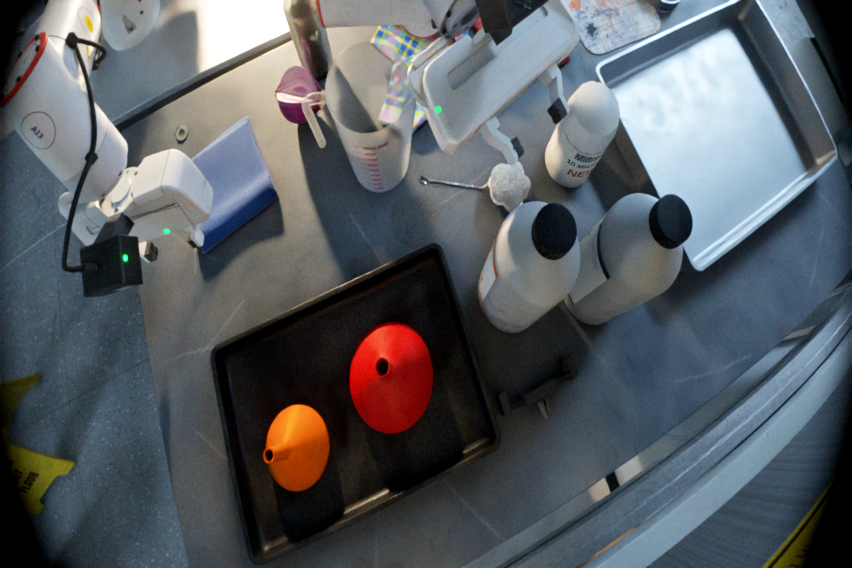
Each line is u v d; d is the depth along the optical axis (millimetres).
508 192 621
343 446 535
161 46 818
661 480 578
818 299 578
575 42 439
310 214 614
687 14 705
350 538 512
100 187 409
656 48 653
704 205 614
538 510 518
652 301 581
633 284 417
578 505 1119
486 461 533
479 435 538
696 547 435
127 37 800
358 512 498
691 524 537
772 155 636
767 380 616
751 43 692
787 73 644
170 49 816
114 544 1260
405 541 511
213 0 844
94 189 406
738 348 563
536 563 556
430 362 549
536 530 1106
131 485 1310
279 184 626
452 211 614
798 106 642
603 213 612
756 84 670
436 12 428
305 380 555
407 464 530
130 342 1427
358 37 688
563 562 555
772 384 607
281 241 605
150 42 822
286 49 684
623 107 654
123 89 795
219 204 612
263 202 609
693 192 619
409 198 619
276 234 607
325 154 637
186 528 512
